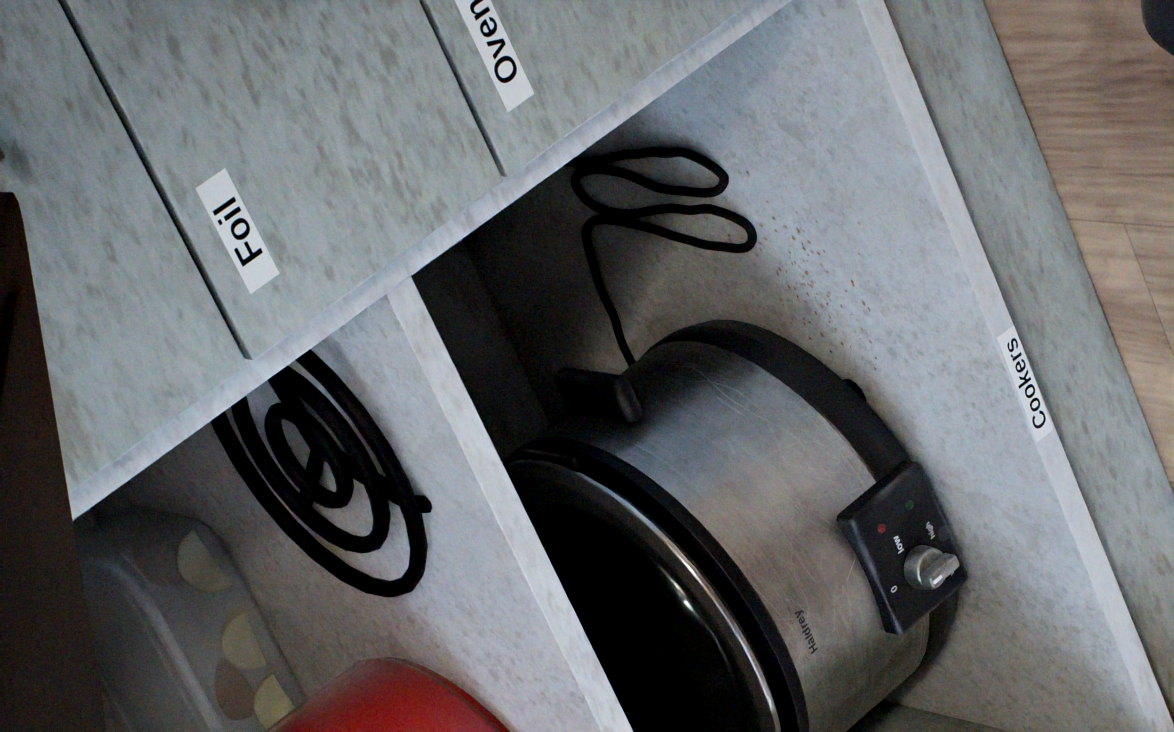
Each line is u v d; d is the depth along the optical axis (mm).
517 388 2473
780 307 2174
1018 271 2084
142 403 1654
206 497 2110
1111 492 2158
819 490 2104
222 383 1703
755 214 2131
